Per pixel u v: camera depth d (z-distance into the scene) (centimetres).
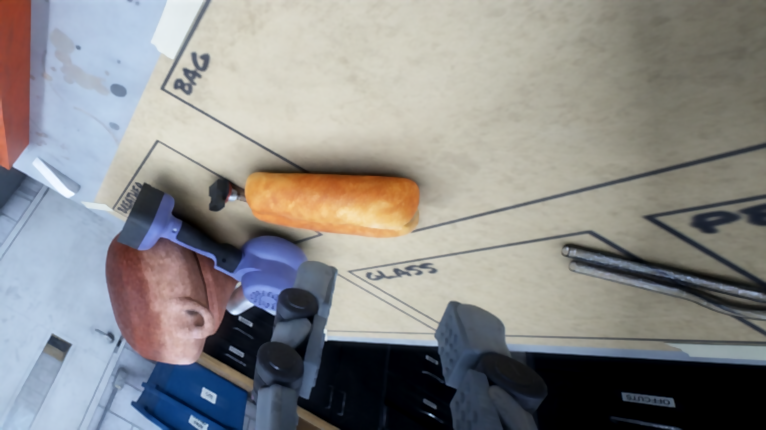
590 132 21.8
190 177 47.4
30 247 271.6
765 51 16.1
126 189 59.9
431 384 226.7
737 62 16.7
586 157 23.1
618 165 22.6
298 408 199.7
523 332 41.5
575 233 27.9
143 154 48.1
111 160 54.1
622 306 31.7
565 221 27.5
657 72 18.3
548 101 21.5
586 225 26.9
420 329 52.4
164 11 28.6
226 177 43.6
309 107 29.8
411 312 49.6
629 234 26.0
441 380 225.6
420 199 32.3
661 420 92.6
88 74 39.8
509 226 30.3
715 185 21.1
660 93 18.9
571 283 32.2
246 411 261.9
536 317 38.3
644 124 20.3
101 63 37.3
